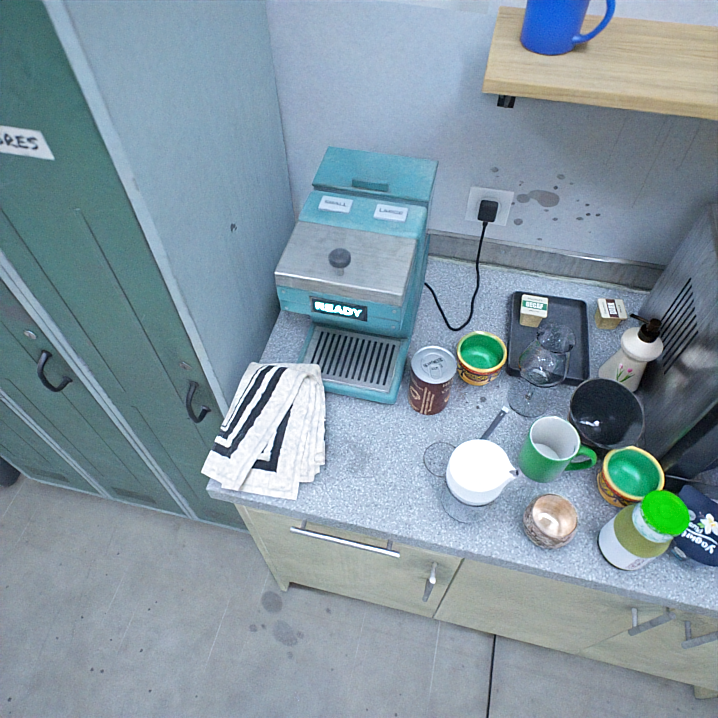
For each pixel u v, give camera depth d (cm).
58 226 72.8
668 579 84.0
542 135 96.9
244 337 106.3
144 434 126.9
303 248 83.1
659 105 68.3
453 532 88.5
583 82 69.8
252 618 165.3
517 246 116.2
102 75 54.2
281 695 154.0
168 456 134.5
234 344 101.9
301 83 99.7
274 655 159.6
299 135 108.6
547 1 68.5
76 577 172.6
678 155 94.0
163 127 66.2
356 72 95.7
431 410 99.0
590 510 90.3
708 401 76.5
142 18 58.5
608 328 111.2
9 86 56.3
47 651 160.8
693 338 84.8
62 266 80.0
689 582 83.8
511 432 98.5
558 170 101.5
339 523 90.6
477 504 81.0
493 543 87.4
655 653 125.0
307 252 82.6
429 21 86.3
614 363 99.1
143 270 76.1
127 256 74.5
